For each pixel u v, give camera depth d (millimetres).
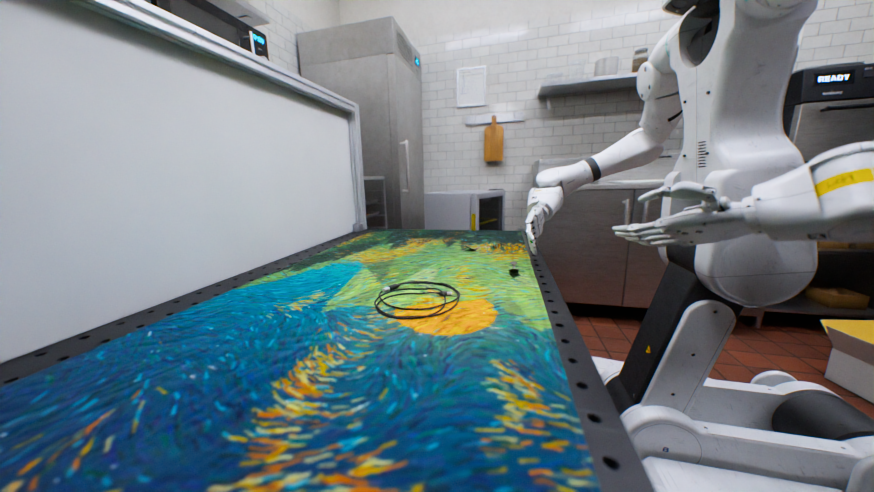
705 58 563
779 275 529
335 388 367
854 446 572
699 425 634
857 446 569
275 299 652
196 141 720
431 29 2593
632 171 2009
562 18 2328
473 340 464
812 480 583
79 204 524
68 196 510
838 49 1965
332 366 411
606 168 982
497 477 252
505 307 576
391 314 562
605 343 1748
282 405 342
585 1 2268
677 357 630
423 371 394
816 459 574
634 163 977
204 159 740
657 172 1972
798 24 467
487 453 275
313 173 1166
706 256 561
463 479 252
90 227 538
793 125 1625
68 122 508
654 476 607
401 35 2152
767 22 469
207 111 745
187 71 695
